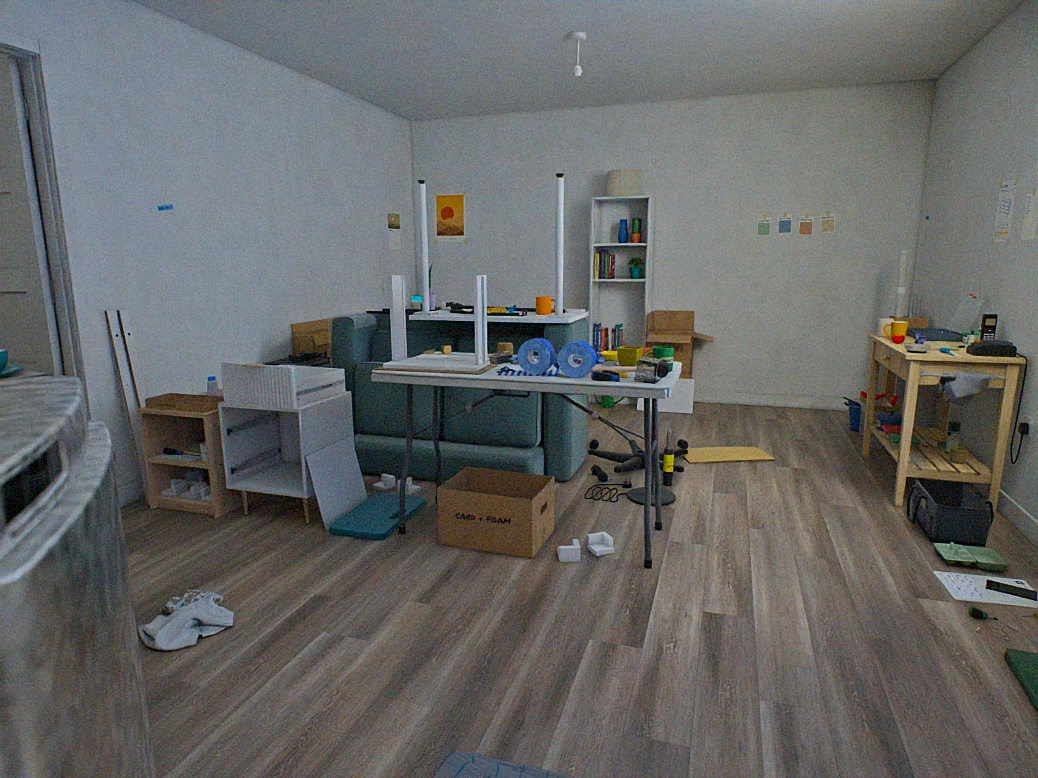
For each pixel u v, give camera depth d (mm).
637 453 3700
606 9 3221
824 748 1584
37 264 2840
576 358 2816
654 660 1935
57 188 2789
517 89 4728
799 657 1945
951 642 2017
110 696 863
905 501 3183
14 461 702
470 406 2817
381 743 1609
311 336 4276
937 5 3193
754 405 5274
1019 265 3022
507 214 5630
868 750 1577
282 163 4162
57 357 2940
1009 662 1893
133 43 3100
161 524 2955
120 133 3062
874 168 4714
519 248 5654
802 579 2417
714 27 3480
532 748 1589
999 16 3344
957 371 2895
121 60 3046
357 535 2797
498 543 2637
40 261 2843
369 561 2581
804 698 1764
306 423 2818
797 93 4775
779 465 3746
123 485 3184
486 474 2932
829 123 4748
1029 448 2818
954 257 3913
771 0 3120
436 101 5073
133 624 1099
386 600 2284
